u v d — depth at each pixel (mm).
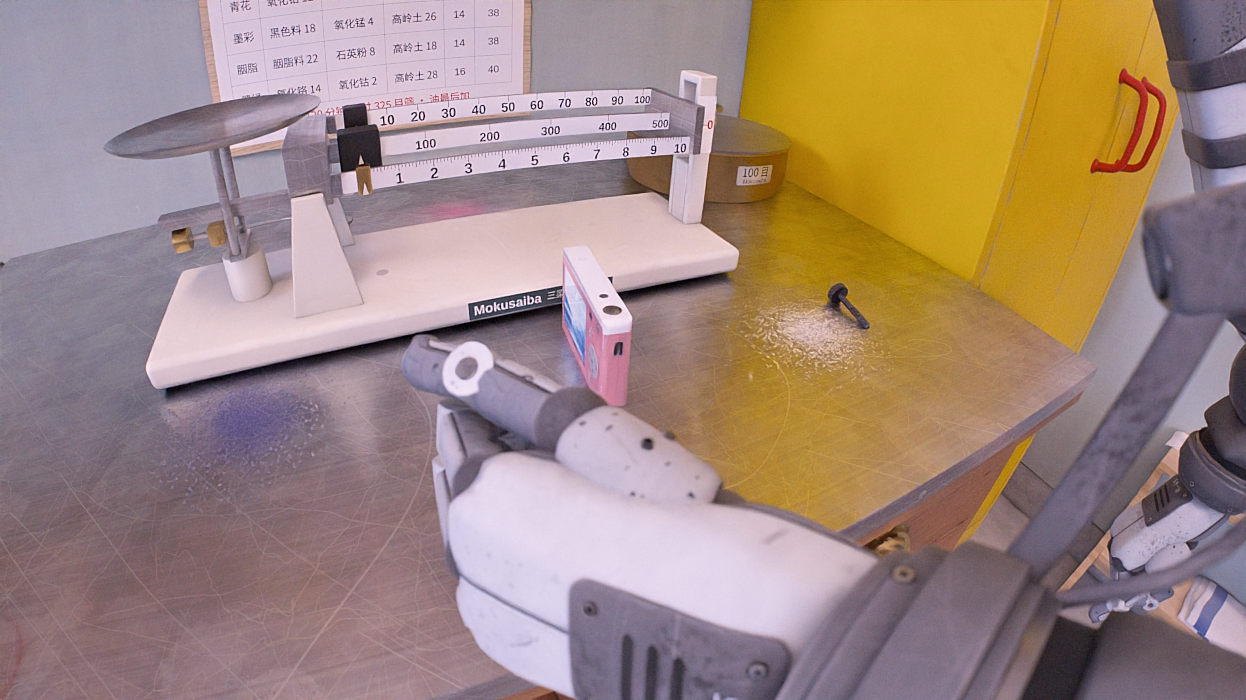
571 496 105
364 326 365
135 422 291
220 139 265
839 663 68
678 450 113
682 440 327
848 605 77
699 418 343
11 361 322
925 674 59
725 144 629
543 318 424
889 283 513
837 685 66
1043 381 393
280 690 181
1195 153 223
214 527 241
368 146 365
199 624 197
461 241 467
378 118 395
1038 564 73
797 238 582
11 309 382
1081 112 514
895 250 581
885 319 456
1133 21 484
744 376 380
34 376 312
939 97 538
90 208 500
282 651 196
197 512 246
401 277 411
